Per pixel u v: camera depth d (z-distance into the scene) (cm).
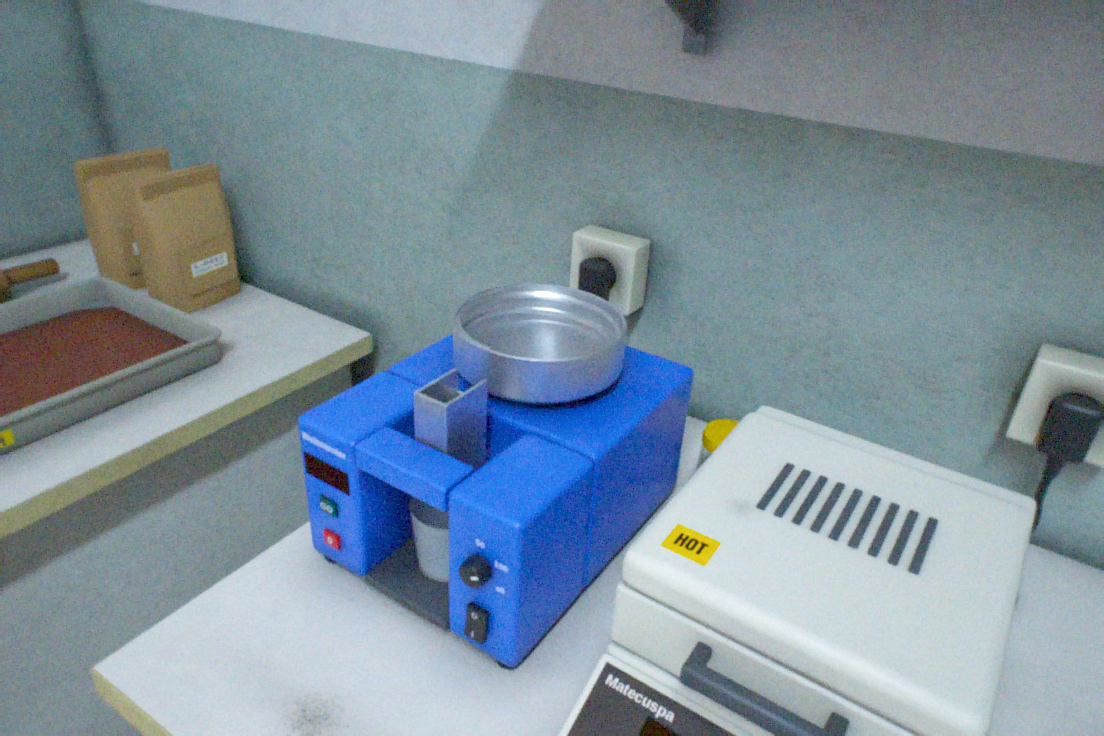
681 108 81.3
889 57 69.2
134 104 135.1
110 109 139.6
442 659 61.6
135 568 103.2
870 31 69.3
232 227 133.1
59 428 93.1
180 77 125.4
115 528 98.8
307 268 126.0
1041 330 70.7
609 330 72.7
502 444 65.5
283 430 117.1
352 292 122.1
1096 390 65.9
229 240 123.2
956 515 53.6
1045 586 72.4
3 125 129.9
